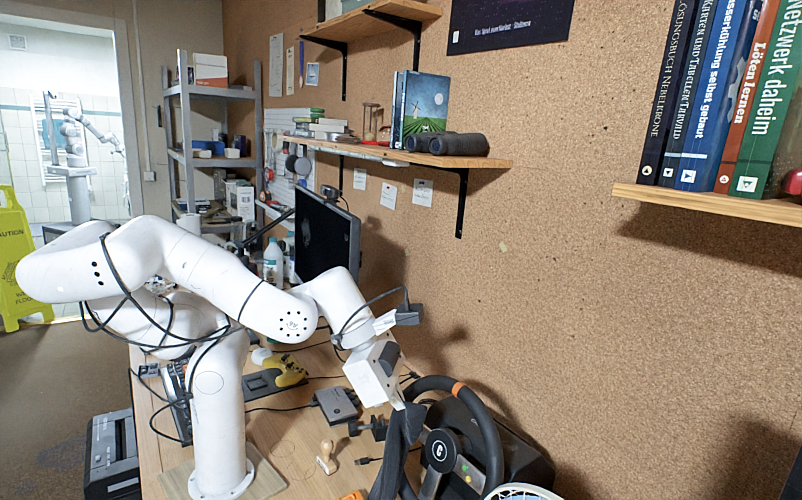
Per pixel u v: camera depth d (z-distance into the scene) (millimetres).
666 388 713
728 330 631
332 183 1738
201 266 665
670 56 506
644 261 724
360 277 1605
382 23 1209
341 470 937
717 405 652
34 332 2850
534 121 886
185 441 918
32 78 5167
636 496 773
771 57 435
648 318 727
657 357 721
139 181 3007
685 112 500
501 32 934
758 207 429
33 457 1835
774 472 600
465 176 1069
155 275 1927
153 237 642
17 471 1760
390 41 1300
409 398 871
